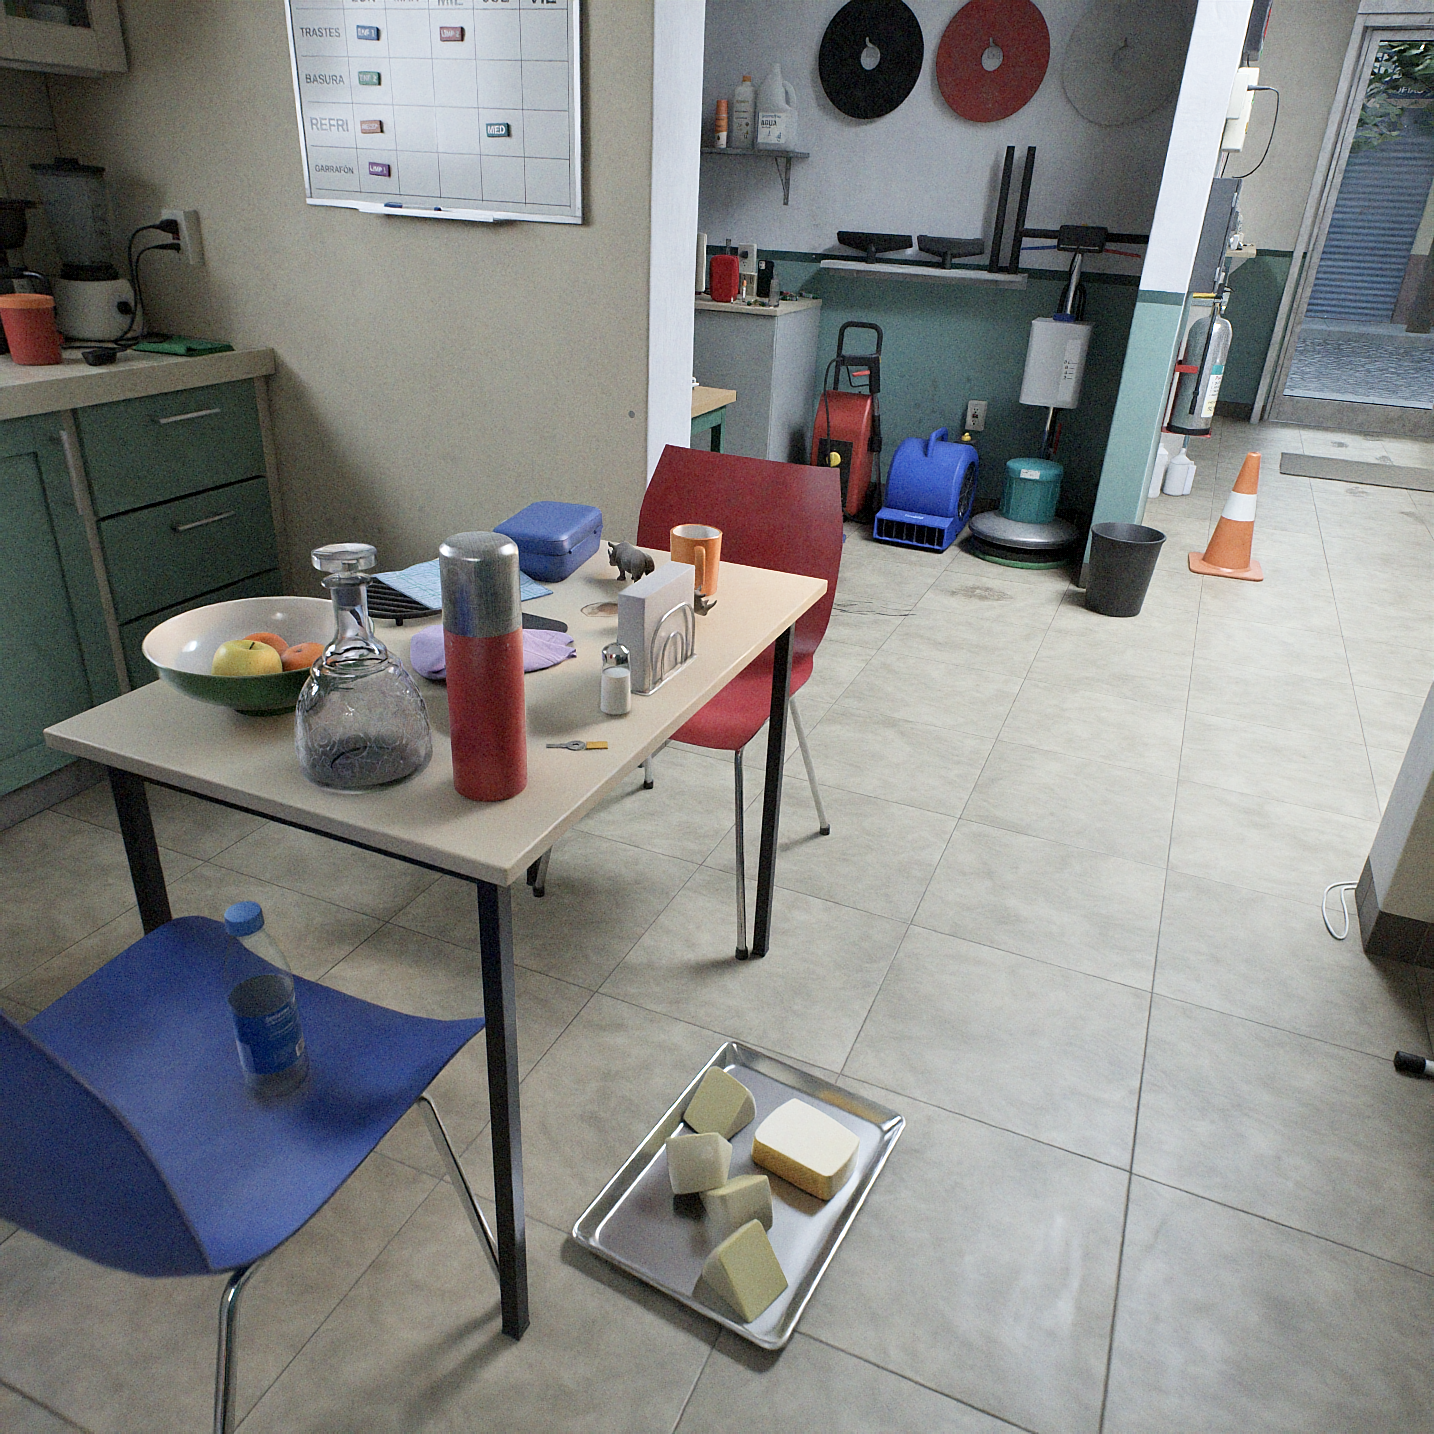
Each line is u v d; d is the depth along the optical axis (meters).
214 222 2.621
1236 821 2.647
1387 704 3.311
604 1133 1.702
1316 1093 1.851
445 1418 1.309
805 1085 1.796
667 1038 1.895
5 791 2.318
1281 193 6.979
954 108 4.342
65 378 2.224
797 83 4.563
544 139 2.214
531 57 2.161
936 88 4.371
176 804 2.501
